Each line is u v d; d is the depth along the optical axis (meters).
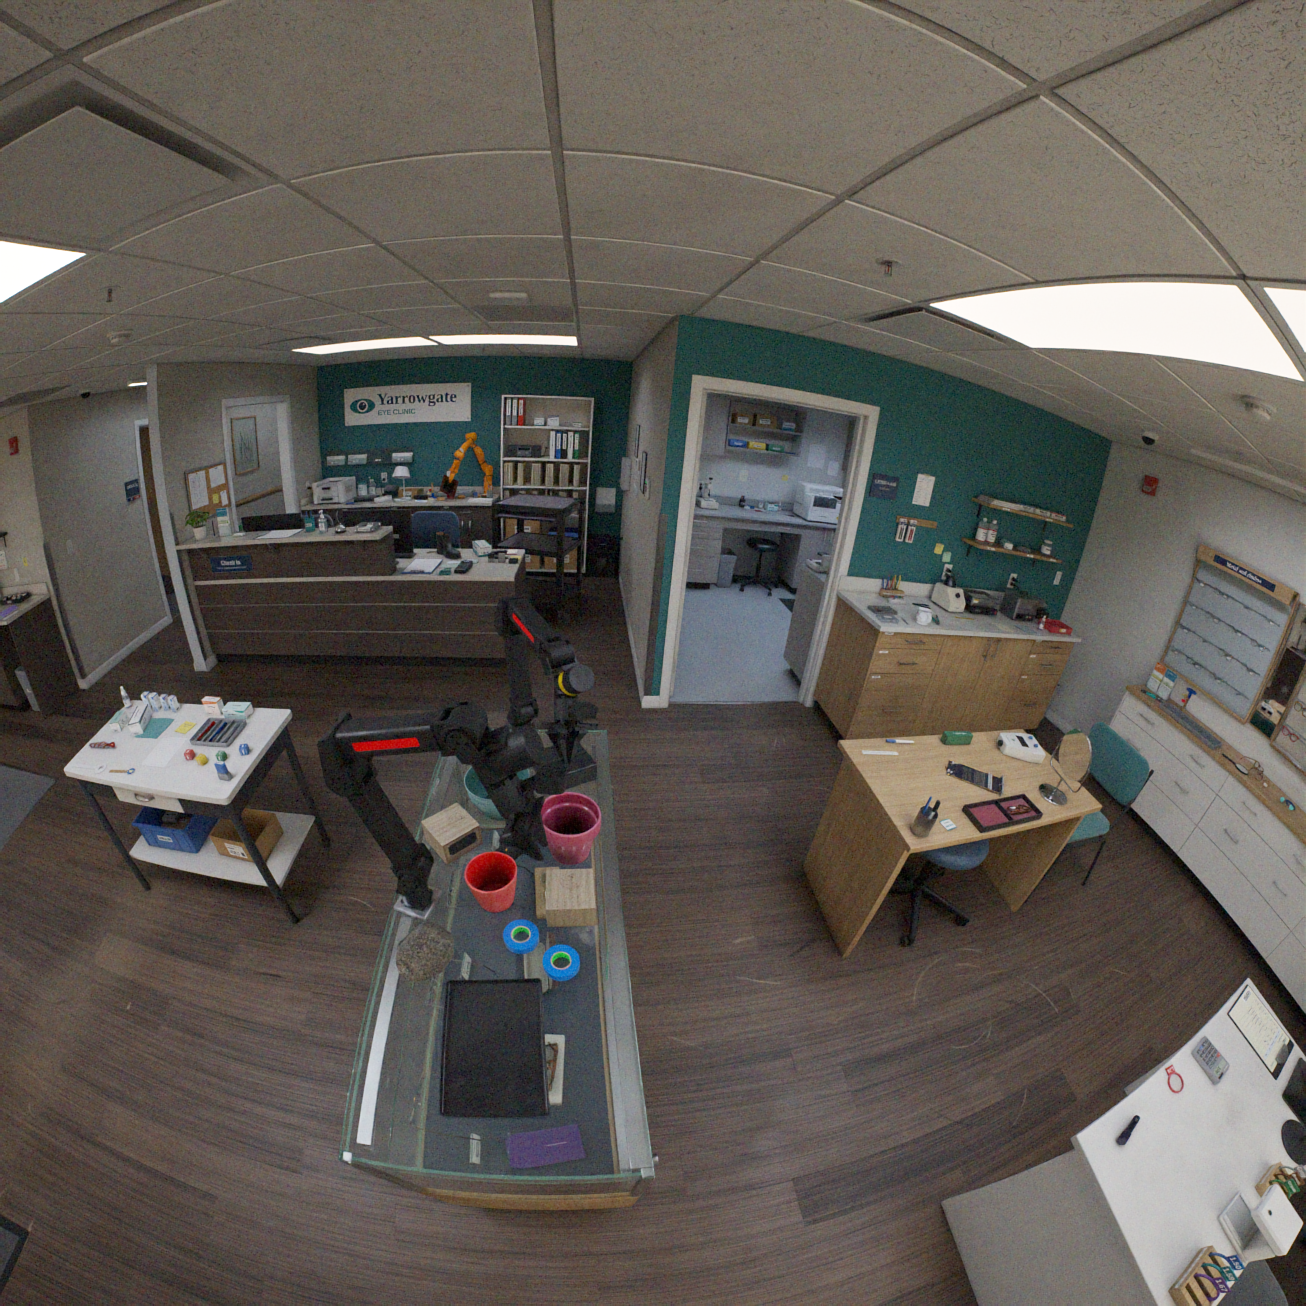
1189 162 0.218
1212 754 1.953
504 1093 0.622
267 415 5.148
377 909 1.811
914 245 0.941
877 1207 0.929
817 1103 1.295
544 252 1.374
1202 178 0.227
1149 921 1.821
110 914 1.293
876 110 0.443
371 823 0.789
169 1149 0.638
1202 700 2.285
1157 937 1.715
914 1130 1.163
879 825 1.686
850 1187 1.009
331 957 1.561
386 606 3.334
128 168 0.281
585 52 0.377
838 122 0.504
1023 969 1.715
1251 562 1.856
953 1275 0.640
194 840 1.562
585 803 1.131
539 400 4.985
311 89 0.324
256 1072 1.052
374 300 1.863
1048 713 3.762
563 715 1.117
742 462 5.634
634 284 1.801
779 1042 1.512
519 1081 0.645
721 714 3.454
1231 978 1.321
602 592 5.347
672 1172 1.082
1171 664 2.545
